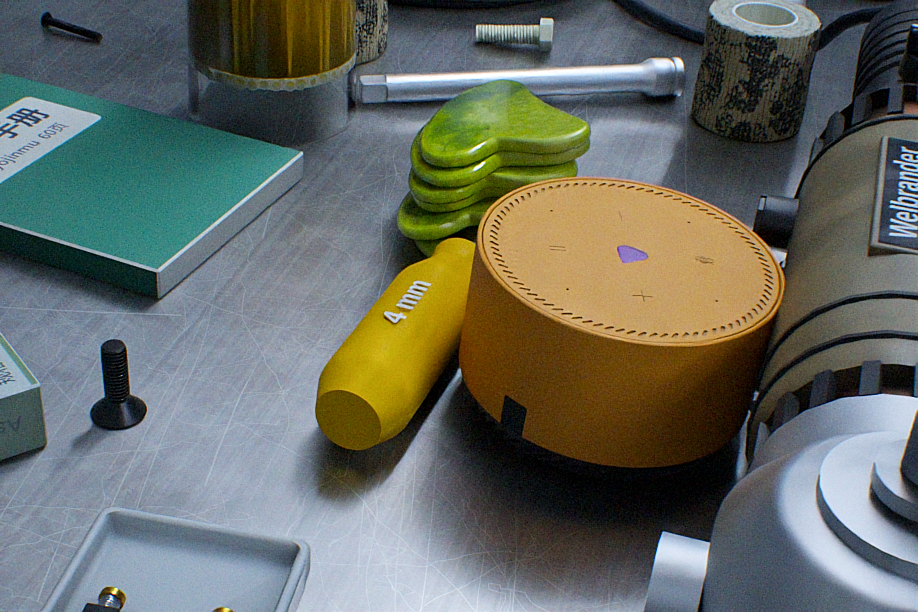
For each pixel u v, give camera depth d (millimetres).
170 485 417
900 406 333
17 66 651
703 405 411
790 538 291
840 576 282
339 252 532
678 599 316
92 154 559
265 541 386
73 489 413
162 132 579
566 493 425
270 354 475
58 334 477
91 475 418
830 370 355
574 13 748
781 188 597
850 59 719
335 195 568
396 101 639
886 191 418
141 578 380
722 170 608
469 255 490
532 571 396
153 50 675
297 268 521
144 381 458
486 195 528
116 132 576
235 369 467
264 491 417
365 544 401
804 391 361
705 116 638
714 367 403
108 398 437
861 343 357
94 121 583
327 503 414
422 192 517
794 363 368
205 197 536
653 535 412
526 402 416
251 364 469
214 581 381
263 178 551
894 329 359
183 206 529
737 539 303
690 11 761
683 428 413
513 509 417
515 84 562
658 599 317
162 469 423
